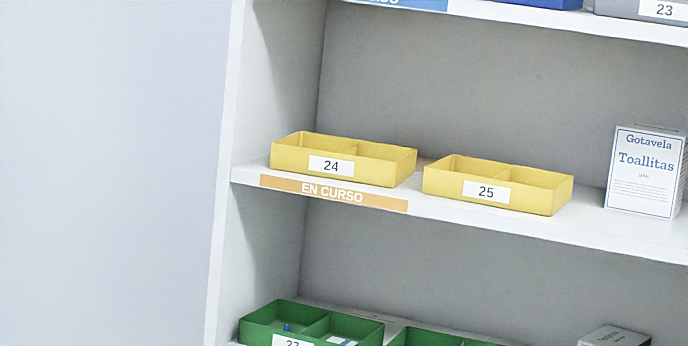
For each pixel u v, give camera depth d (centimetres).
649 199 152.3
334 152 166.8
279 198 173.9
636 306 170.4
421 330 167.3
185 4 188.3
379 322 168.3
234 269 162.4
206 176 191.7
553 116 170.3
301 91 175.0
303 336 159.3
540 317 175.5
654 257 139.1
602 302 172.0
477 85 173.4
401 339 166.2
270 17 159.6
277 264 177.6
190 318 196.7
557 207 148.8
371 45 177.8
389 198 149.0
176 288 196.7
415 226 179.9
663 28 134.7
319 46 178.9
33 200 203.6
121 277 200.0
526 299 175.8
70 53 196.7
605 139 168.3
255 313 167.4
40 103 200.2
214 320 159.8
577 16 137.8
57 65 197.9
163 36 190.4
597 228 143.1
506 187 147.5
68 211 201.5
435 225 178.8
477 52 172.6
